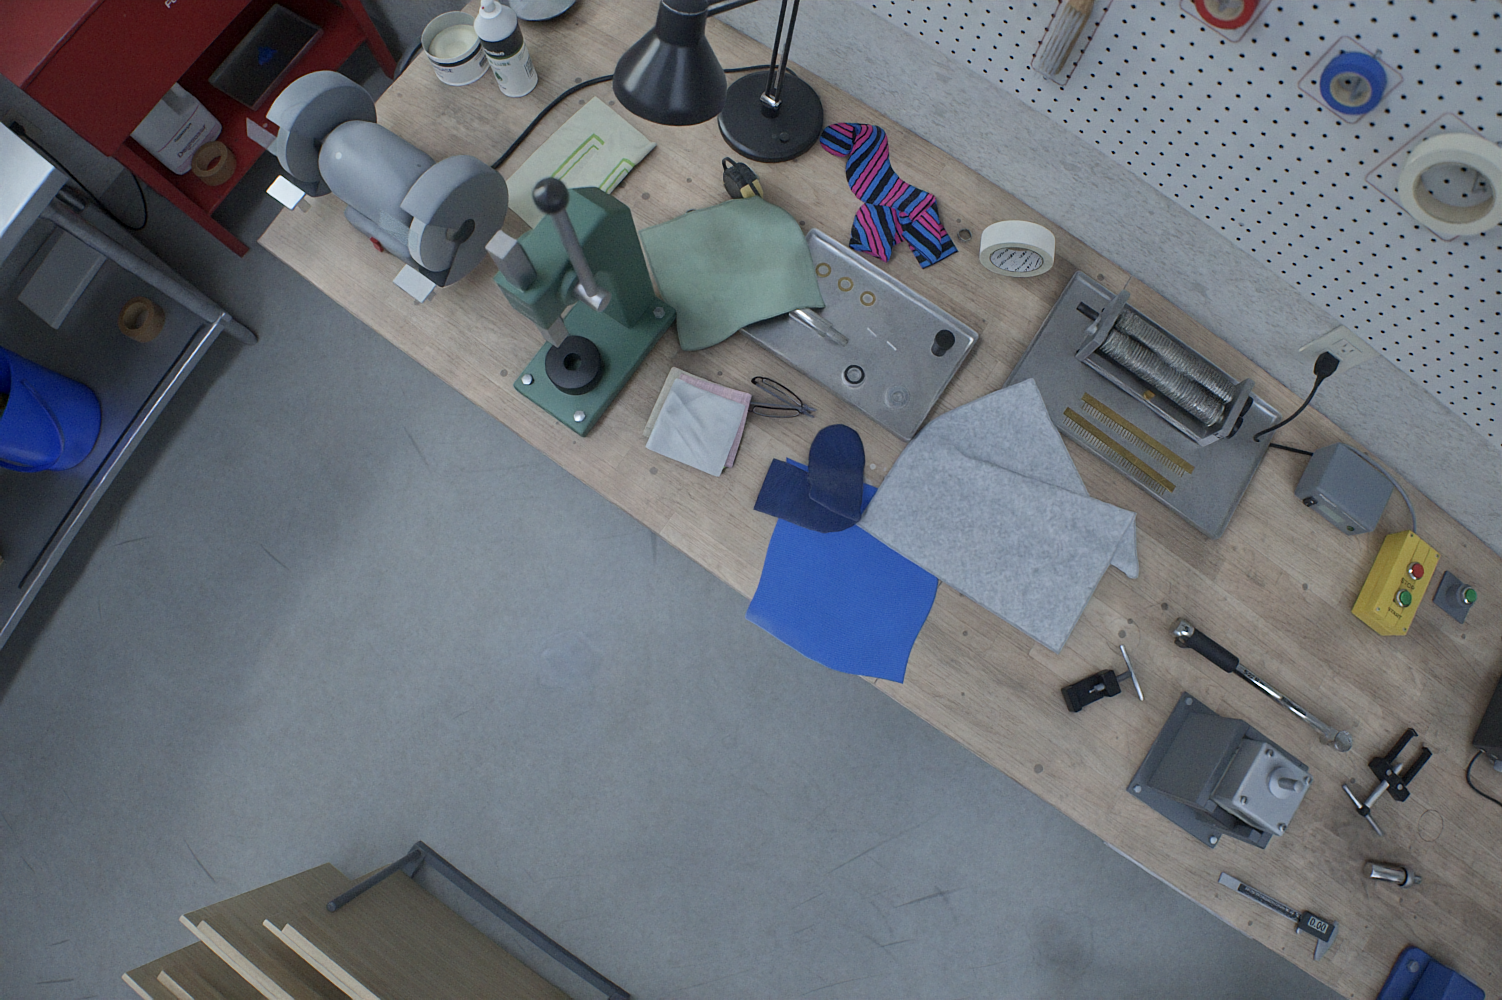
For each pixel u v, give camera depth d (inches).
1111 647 46.62
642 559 82.42
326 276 49.69
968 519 47.64
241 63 82.41
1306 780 37.61
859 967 75.89
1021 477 47.66
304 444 83.77
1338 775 45.42
